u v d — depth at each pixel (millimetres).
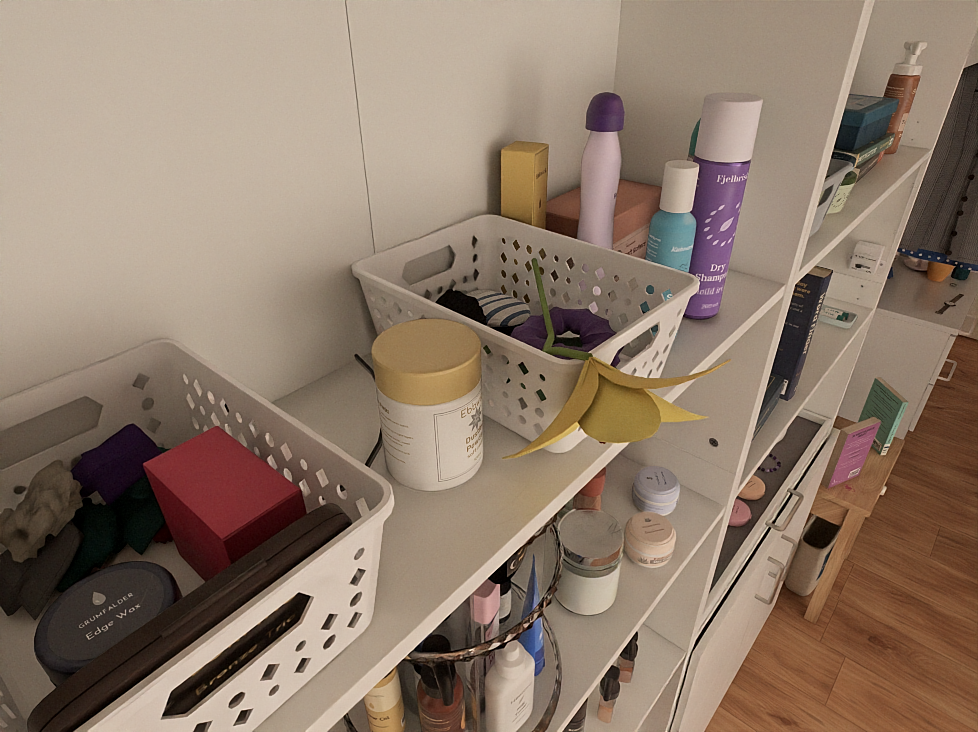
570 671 685
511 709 581
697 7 646
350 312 553
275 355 508
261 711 291
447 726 547
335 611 303
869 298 1393
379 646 332
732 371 795
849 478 1777
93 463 366
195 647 231
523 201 613
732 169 550
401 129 525
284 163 455
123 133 369
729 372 798
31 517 339
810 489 1529
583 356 389
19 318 362
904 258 2513
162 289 419
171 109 385
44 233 357
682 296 475
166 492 330
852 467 1750
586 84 701
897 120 1141
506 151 595
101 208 375
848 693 1778
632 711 994
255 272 468
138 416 426
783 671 1836
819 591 1903
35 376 379
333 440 478
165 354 427
